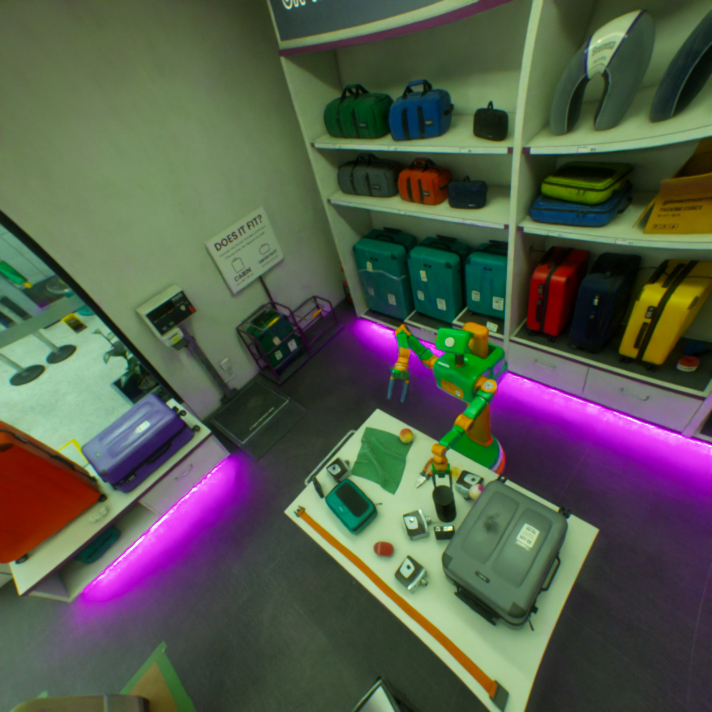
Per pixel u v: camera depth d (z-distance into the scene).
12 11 2.214
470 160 2.619
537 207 2.142
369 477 2.226
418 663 2.083
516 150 1.963
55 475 2.458
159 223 2.809
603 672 1.943
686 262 2.172
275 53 3.003
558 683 1.941
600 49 1.706
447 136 2.297
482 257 2.695
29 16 2.240
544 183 2.085
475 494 1.894
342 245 3.454
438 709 1.965
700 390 2.234
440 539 1.911
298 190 3.531
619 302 2.264
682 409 2.334
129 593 2.728
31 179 2.326
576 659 1.976
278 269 3.672
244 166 3.103
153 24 2.504
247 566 2.642
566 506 2.417
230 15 2.750
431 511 2.015
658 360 2.282
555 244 2.616
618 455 2.552
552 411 2.871
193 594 2.608
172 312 2.941
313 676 2.158
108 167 2.512
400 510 2.057
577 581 2.159
